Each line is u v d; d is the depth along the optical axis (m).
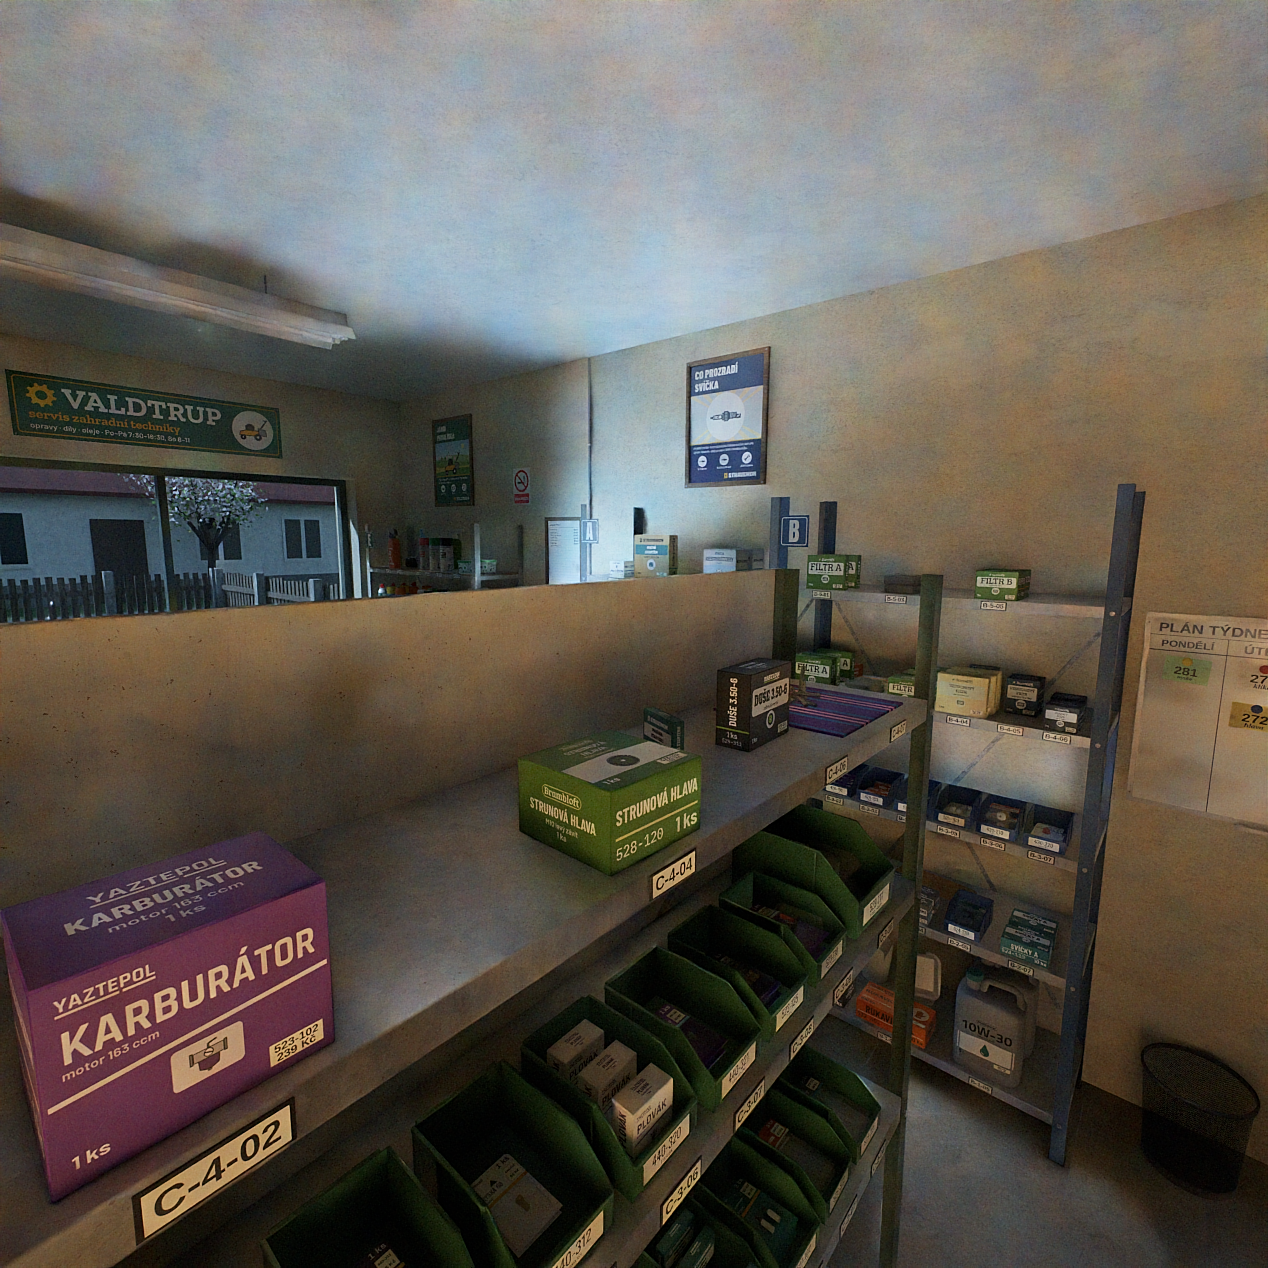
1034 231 1.982
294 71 1.315
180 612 0.540
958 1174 1.931
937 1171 1.939
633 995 0.855
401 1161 0.584
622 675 0.969
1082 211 1.862
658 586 1.014
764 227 1.957
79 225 1.986
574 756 0.627
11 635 0.464
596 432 3.408
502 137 1.523
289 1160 0.654
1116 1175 1.936
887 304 2.414
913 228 1.962
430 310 2.698
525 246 2.093
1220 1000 2.005
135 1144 0.305
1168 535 1.968
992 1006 2.061
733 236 2.016
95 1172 0.295
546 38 1.221
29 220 1.960
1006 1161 1.973
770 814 0.725
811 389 2.634
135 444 3.477
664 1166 0.660
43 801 0.485
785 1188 1.037
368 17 1.177
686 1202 1.000
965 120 1.456
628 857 0.566
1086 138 1.523
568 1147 0.634
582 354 3.339
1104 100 1.392
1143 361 1.964
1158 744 2.024
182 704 0.546
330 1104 0.359
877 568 2.536
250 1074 0.340
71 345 3.255
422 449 4.450
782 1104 1.182
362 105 1.415
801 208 1.843
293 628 0.607
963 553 2.334
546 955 0.476
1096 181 1.706
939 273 2.293
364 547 4.478
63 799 0.494
